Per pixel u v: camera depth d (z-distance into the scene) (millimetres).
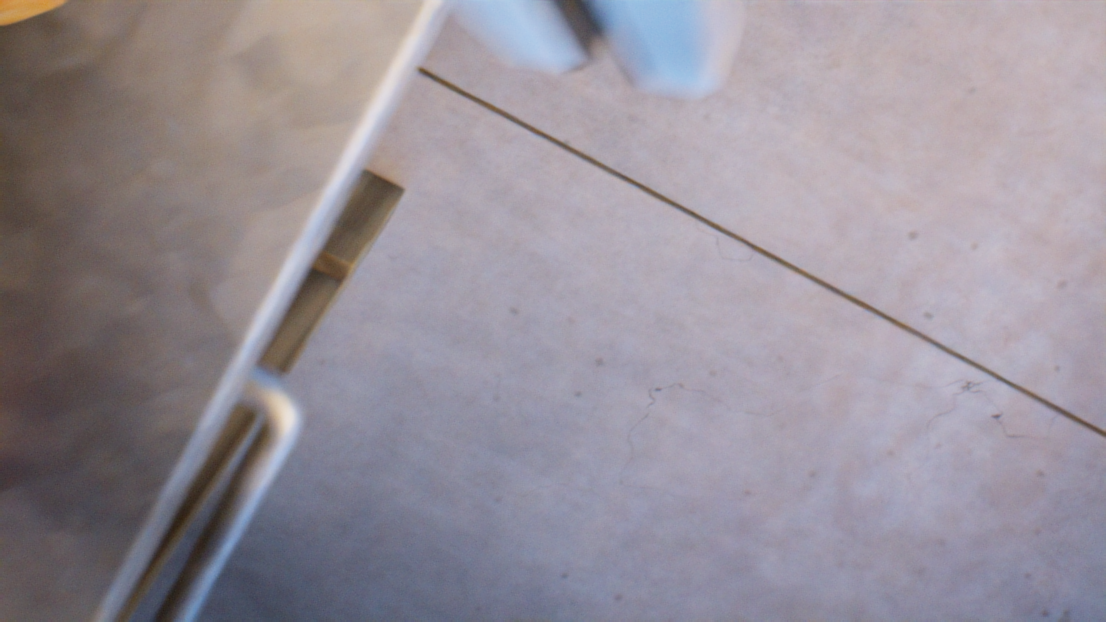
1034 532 1323
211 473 763
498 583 1333
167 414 263
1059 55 1170
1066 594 1346
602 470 1295
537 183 1201
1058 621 1356
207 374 261
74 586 275
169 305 256
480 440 1283
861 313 1246
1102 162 1202
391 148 1189
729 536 1320
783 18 1156
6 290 255
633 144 1191
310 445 1282
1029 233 1223
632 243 1221
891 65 1171
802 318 1247
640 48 105
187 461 268
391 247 1219
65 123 244
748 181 1203
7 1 209
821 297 1241
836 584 1339
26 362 259
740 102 1180
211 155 247
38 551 273
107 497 269
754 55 1166
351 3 238
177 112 244
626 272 1230
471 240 1218
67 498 269
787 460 1294
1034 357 1263
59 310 256
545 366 1259
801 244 1224
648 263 1227
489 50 1162
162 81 242
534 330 1247
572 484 1299
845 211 1214
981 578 1339
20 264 253
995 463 1298
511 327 1246
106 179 248
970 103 1183
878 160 1199
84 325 257
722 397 1272
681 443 1287
